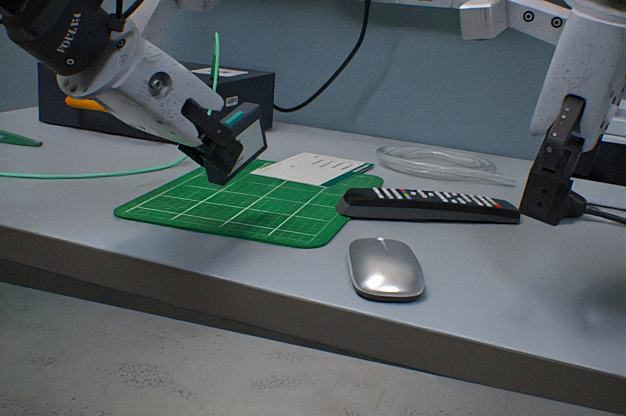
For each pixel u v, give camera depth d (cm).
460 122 120.7
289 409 41.1
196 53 137.0
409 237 77.5
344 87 127.2
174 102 60.5
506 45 115.3
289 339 67.4
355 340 60.1
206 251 69.6
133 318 50.2
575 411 43.0
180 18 136.7
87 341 46.8
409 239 76.9
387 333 58.9
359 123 127.5
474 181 101.6
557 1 111.1
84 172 92.3
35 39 53.6
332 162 104.2
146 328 49.0
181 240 71.9
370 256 64.1
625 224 86.2
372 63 124.3
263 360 46.1
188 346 47.1
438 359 57.6
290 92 131.3
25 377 42.3
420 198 82.8
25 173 90.1
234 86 111.5
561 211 59.3
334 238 75.5
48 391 41.1
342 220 80.2
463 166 109.6
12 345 45.7
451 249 74.9
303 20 127.5
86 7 55.2
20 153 98.9
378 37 123.0
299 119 131.7
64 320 49.3
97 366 44.0
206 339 48.1
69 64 56.1
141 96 58.6
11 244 72.7
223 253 69.4
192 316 71.1
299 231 75.8
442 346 57.3
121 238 71.3
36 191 83.5
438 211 82.2
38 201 80.2
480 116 119.2
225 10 132.8
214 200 83.8
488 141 119.6
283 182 93.0
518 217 84.0
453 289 65.1
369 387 43.9
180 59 138.6
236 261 67.7
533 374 54.9
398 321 58.5
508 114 117.4
